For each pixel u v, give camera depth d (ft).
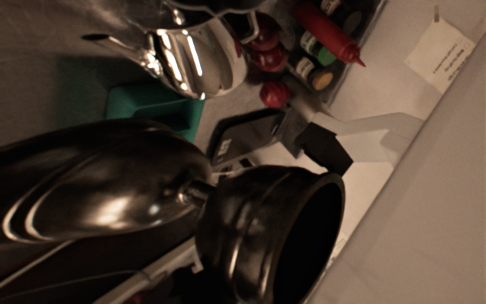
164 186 0.318
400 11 2.284
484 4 1.942
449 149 0.210
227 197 0.263
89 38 1.112
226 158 2.638
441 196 0.189
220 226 0.248
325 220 0.352
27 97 1.352
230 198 0.261
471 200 0.181
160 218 0.327
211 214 0.258
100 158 0.320
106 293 2.592
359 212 3.232
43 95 1.365
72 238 0.330
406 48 2.346
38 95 1.359
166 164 0.324
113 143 0.332
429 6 2.148
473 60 0.269
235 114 2.356
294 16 2.022
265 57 1.839
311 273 0.317
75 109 1.455
